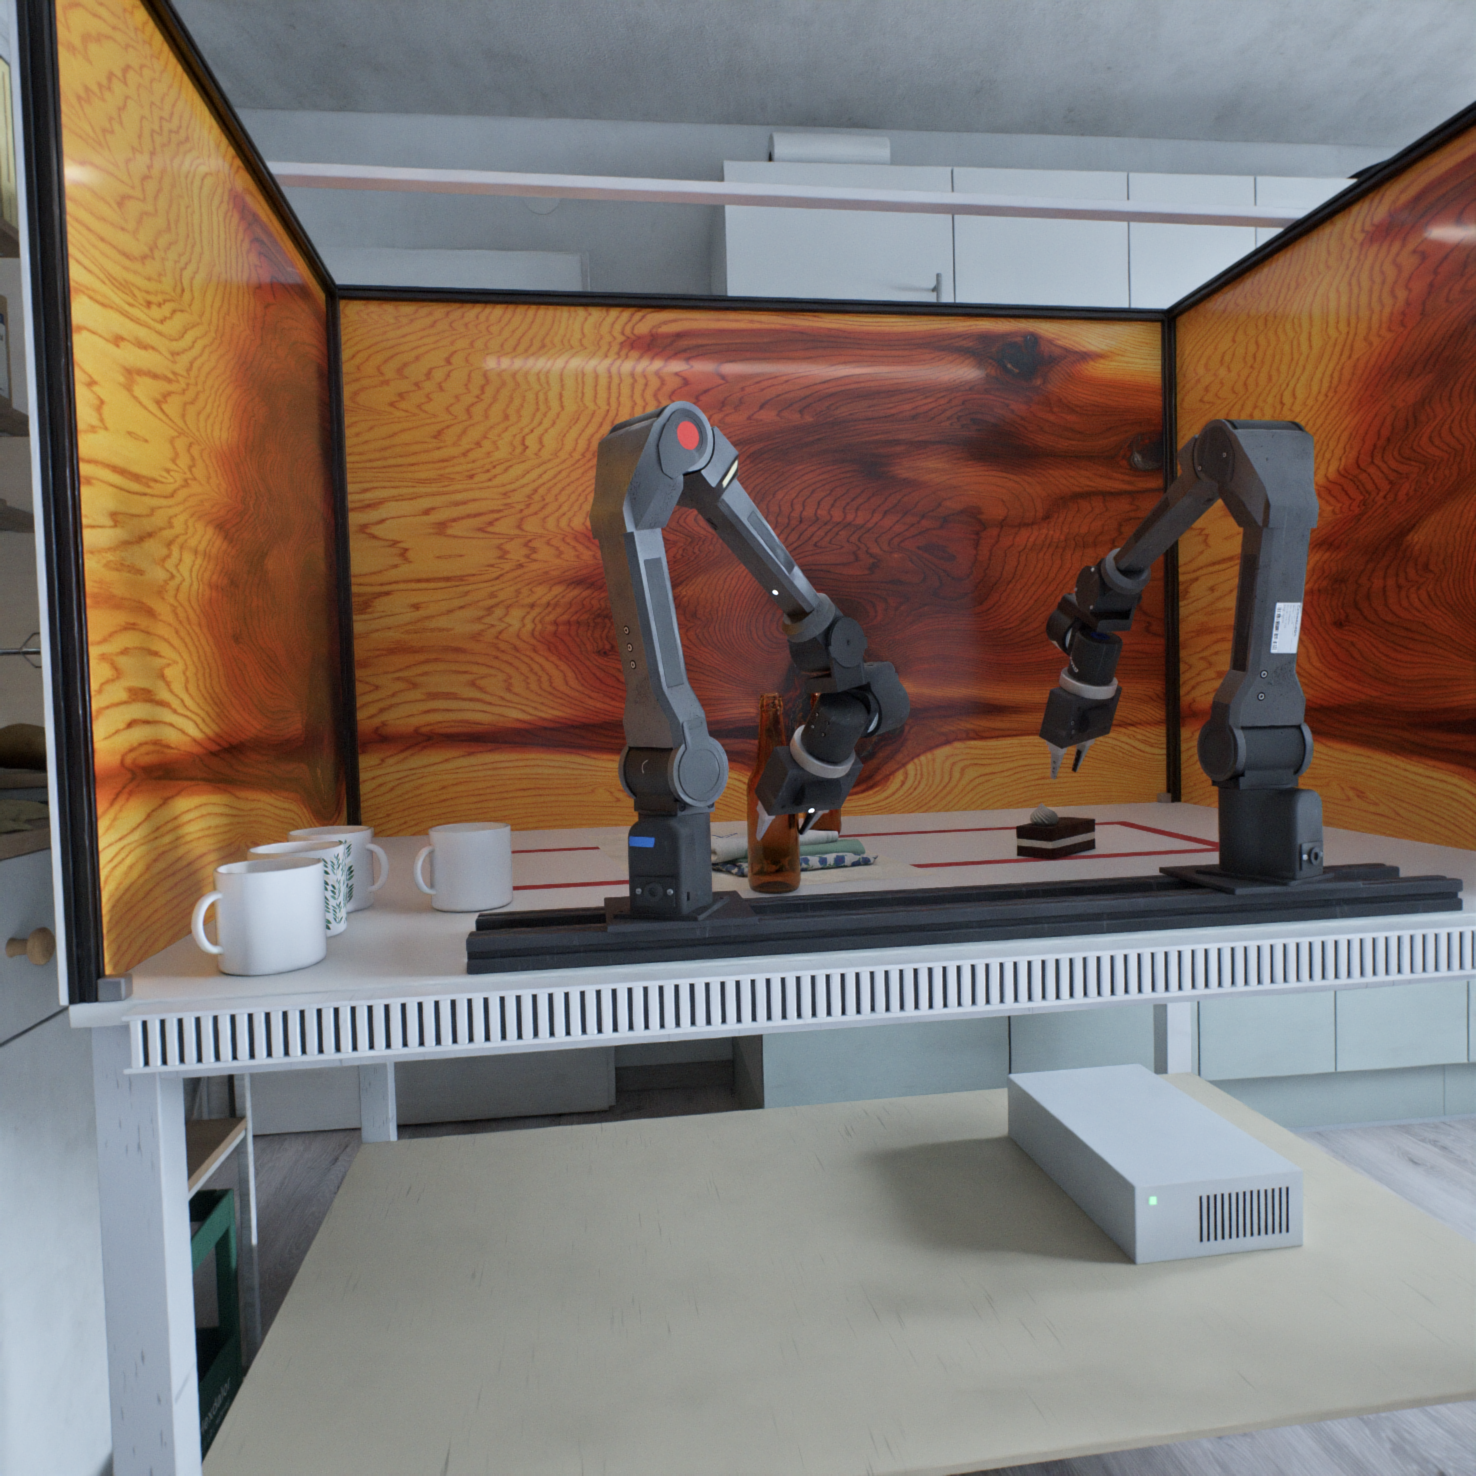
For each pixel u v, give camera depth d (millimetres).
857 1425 1036
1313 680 1613
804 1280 1296
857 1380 1104
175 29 1043
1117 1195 1351
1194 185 2322
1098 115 2532
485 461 1790
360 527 1764
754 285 2221
